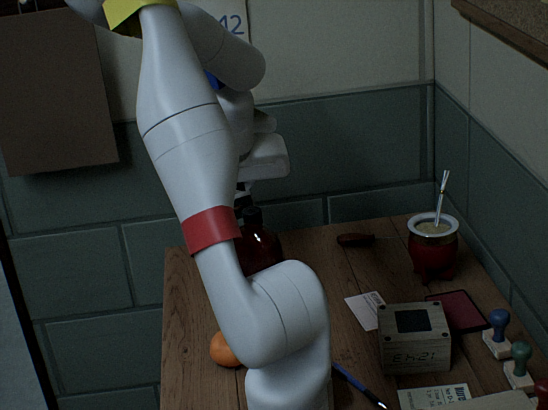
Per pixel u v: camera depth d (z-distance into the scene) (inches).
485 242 52.89
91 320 65.85
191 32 37.00
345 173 62.46
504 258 49.43
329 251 57.70
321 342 30.26
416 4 56.86
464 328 46.48
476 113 51.00
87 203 60.85
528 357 40.45
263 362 28.83
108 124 55.95
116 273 64.03
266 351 28.50
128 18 32.79
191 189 29.21
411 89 59.89
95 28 54.74
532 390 40.80
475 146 52.35
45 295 64.16
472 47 49.87
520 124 43.59
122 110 57.79
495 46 45.71
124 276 64.26
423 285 52.17
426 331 43.26
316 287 29.58
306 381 30.76
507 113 45.37
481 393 41.58
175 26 30.52
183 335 49.52
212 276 29.22
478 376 42.92
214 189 29.11
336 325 48.95
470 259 54.62
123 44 55.53
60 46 52.93
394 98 60.05
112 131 56.23
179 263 58.19
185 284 55.32
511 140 45.37
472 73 50.64
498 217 49.59
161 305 66.08
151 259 63.84
